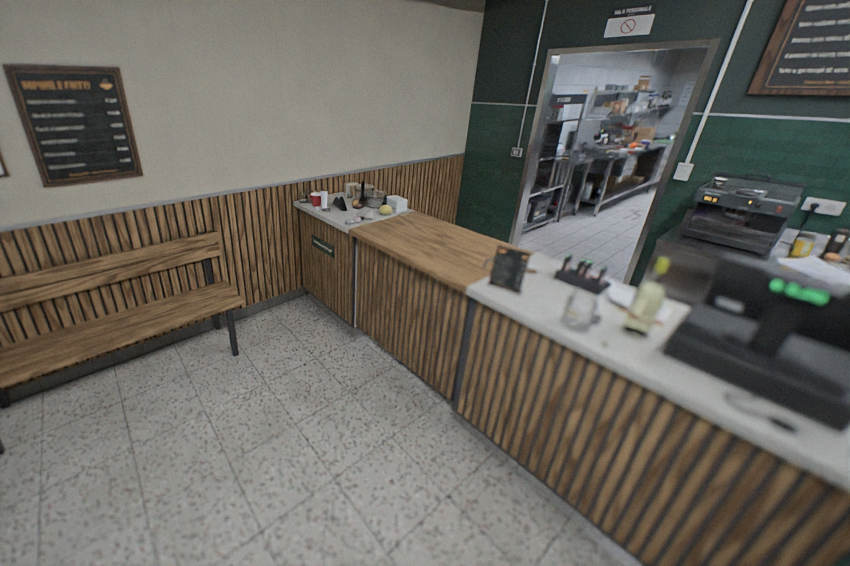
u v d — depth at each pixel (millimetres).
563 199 5162
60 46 1866
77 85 1937
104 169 2133
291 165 2893
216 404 2260
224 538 1595
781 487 1045
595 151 5383
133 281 2457
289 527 1636
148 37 2072
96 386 2389
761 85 2289
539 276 1843
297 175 2956
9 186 1926
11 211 1965
